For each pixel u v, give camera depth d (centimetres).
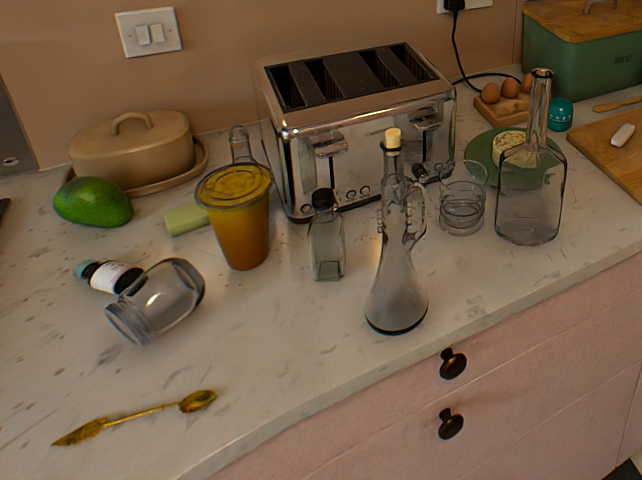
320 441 73.7
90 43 94.1
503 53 145.1
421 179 97.9
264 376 68.4
